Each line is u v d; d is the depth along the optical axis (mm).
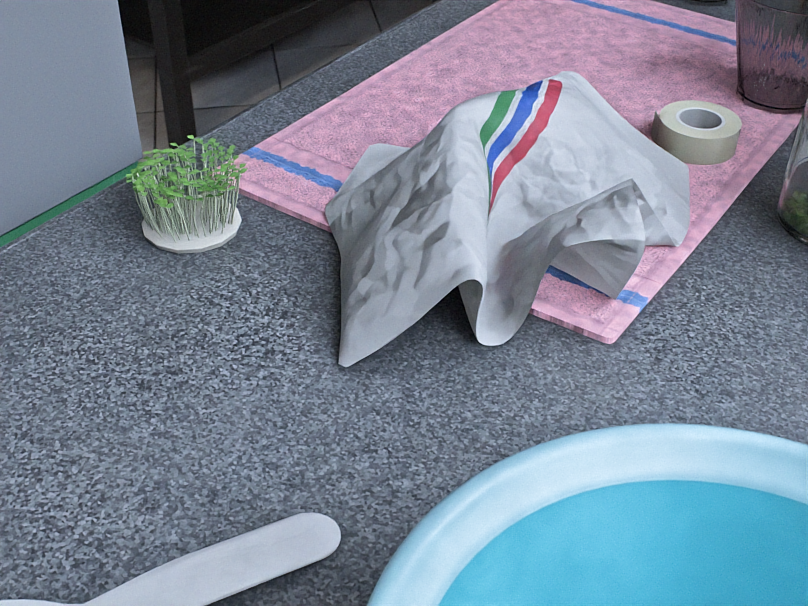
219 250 593
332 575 419
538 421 490
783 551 339
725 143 660
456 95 737
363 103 726
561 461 335
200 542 431
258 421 487
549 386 509
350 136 689
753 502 339
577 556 340
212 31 2323
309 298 560
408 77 758
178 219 592
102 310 549
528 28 829
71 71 740
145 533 434
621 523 342
